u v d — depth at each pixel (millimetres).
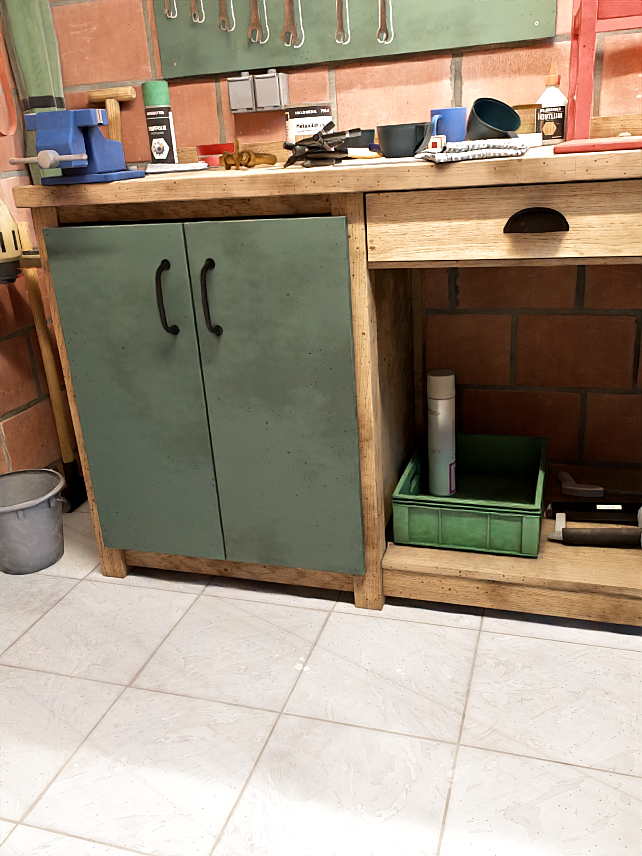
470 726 1288
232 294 1431
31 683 1471
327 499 1531
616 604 1457
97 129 1421
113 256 1479
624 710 1299
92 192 1429
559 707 1315
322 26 1761
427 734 1276
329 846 1090
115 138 1986
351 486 1503
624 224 1201
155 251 1447
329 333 1399
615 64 1633
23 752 1303
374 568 1578
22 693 1446
